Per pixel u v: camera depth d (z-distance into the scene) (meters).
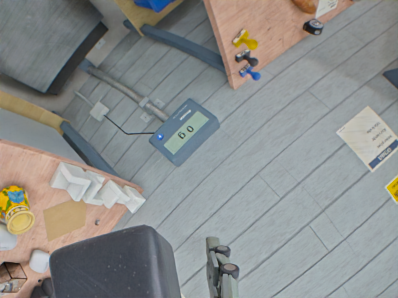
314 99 0.520
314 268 0.691
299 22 0.349
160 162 0.802
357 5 0.272
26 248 0.620
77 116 0.885
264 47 0.436
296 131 0.587
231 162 0.707
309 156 0.598
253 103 0.609
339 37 0.373
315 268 0.690
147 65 0.689
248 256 0.772
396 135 0.435
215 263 0.162
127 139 0.825
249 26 0.336
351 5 0.283
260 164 0.671
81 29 0.487
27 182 0.426
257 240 0.746
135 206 0.796
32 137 0.598
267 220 0.715
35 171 0.418
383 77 0.371
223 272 0.151
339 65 0.427
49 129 0.782
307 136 0.578
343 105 0.484
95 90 0.810
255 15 0.300
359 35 0.335
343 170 0.564
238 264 0.793
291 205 0.670
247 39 0.355
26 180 0.419
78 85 0.813
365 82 0.412
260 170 0.680
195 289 0.880
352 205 0.585
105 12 0.489
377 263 0.592
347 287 0.656
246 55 0.430
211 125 0.612
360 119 0.475
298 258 0.705
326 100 0.503
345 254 0.636
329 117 0.523
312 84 0.501
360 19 0.299
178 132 0.646
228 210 0.758
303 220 0.667
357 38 0.345
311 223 0.659
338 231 0.628
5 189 0.371
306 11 0.289
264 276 0.767
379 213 0.549
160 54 0.652
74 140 0.840
